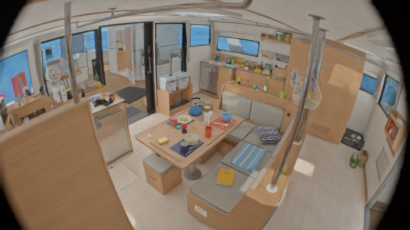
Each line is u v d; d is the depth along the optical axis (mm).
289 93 3656
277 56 3935
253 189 1195
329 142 3225
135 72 5995
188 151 1763
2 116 1097
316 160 2754
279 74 3844
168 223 1809
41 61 1776
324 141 3260
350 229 1450
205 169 2616
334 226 1574
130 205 1967
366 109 2872
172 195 2173
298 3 487
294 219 1801
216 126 2182
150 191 2199
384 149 1756
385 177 1431
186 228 1767
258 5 767
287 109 2483
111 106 2268
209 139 1958
